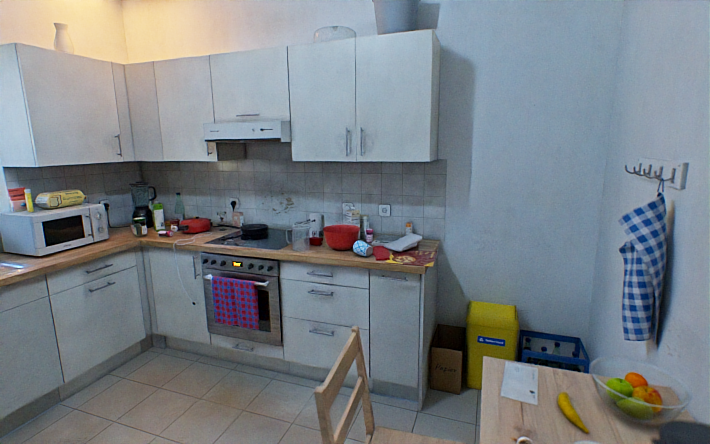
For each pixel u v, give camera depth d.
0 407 2.037
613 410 1.183
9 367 2.067
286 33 2.741
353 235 2.356
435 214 2.600
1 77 2.317
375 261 2.173
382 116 2.258
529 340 2.468
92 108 2.653
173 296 2.800
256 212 3.100
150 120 2.870
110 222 3.193
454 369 2.388
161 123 2.836
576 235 2.333
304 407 2.319
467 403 2.332
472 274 2.596
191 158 2.800
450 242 2.608
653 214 1.345
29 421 2.230
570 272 2.383
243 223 3.078
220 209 3.220
